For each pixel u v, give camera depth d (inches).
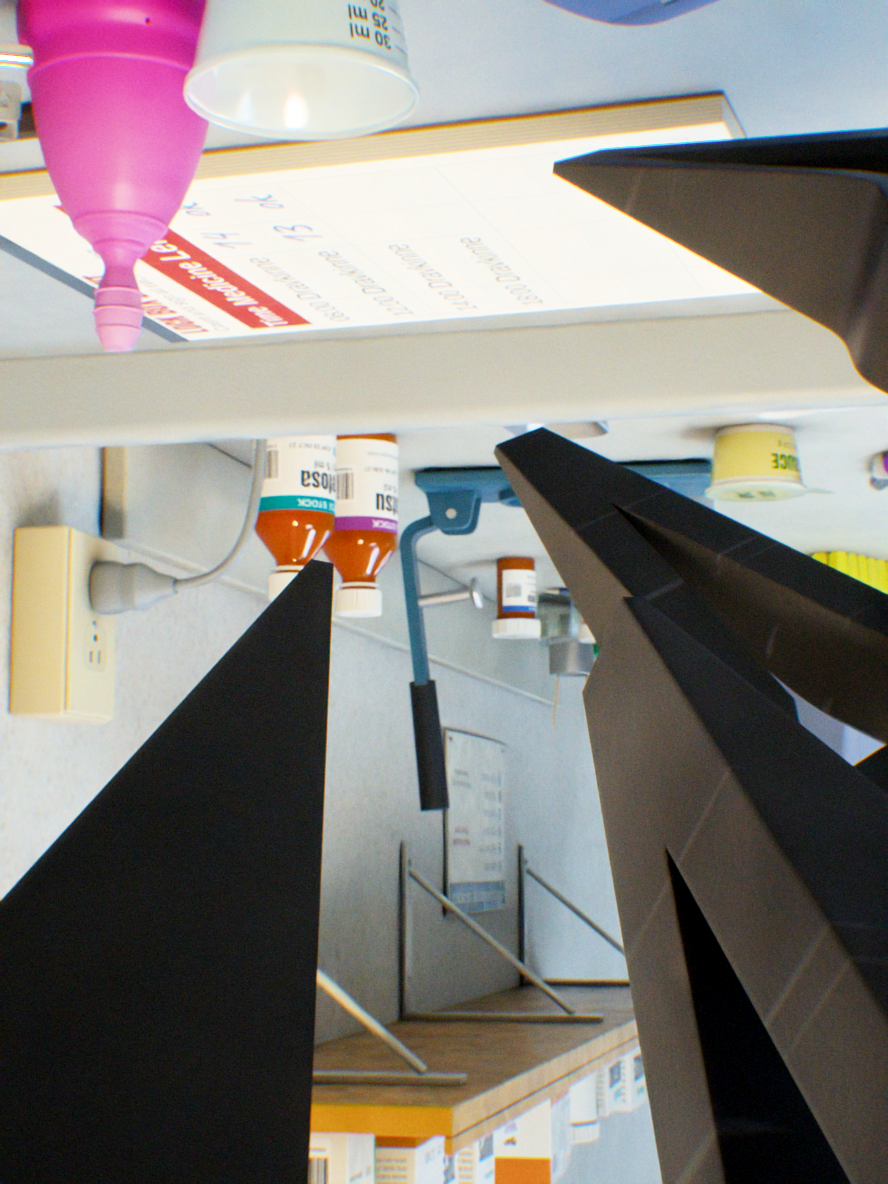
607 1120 132.63
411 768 87.83
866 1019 4.06
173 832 4.04
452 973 93.70
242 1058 3.49
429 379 27.77
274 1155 3.30
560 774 120.97
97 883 3.83
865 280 9.13
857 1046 4.09
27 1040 3.40
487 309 25.52
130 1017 3.51
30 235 22.48
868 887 4.38
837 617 11.53
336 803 77.03
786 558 11.79
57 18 16.58
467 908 95.80
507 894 105.67
